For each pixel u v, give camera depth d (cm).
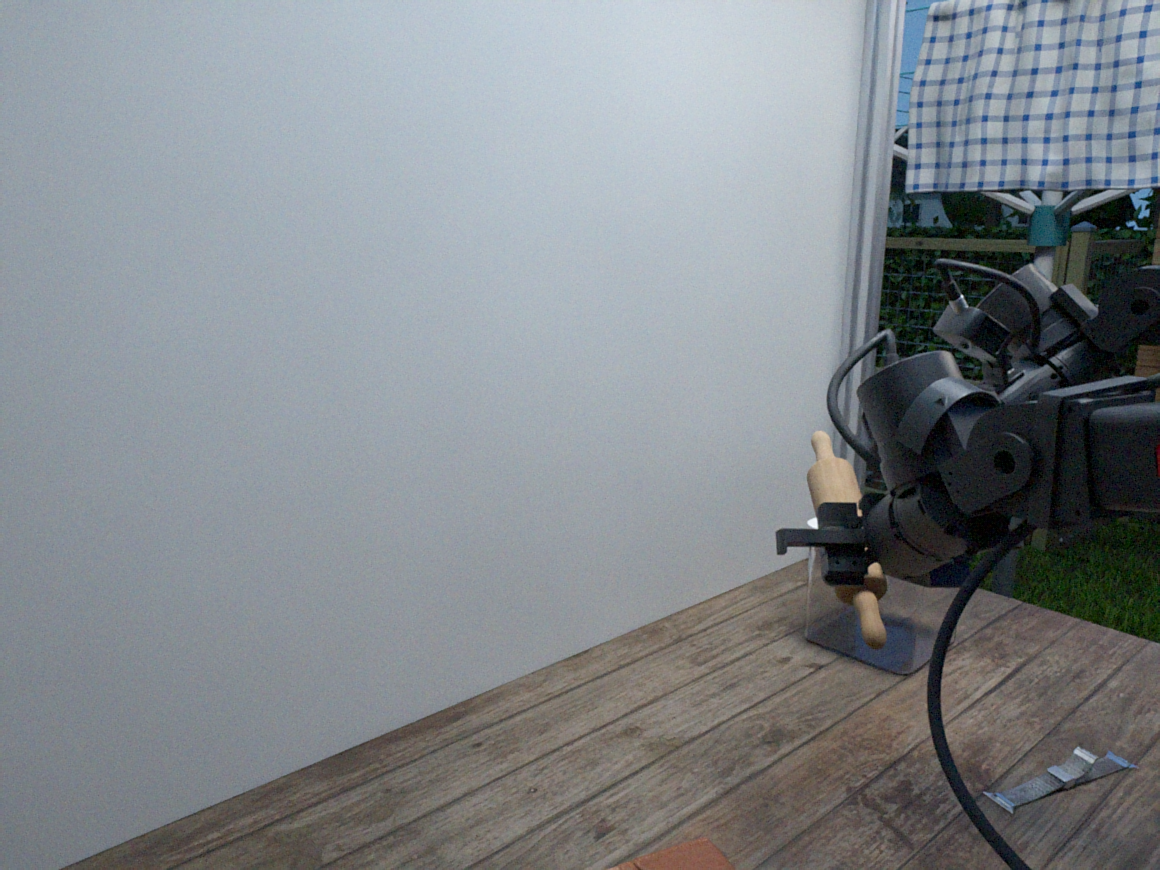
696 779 88.3
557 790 86.5
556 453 104.9
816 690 105.1
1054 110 146.5
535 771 89.5
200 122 72.4
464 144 89.1
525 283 97.3
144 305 72.1
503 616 104.0
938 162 162.7
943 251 550.5
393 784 87.3
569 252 100.7
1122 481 42.2
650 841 79.5
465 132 88.9
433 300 90.0
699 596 128.5
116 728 76.7
